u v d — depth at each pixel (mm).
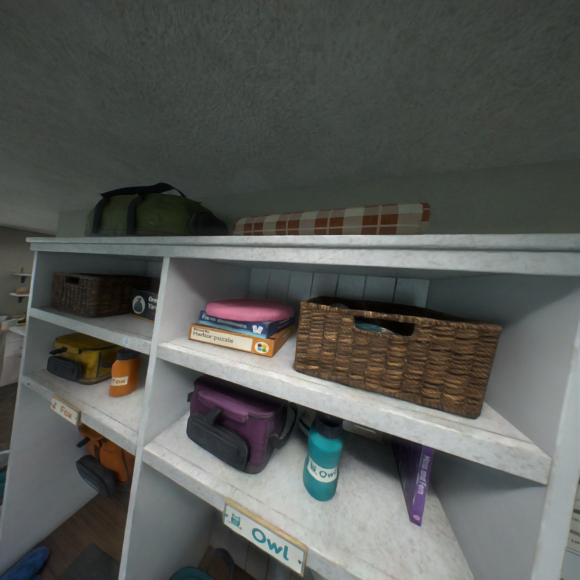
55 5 234
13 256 2038
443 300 401
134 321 500
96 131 449
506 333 240
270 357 340
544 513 173
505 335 241
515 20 213
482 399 215
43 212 1246
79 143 499
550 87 276
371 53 255
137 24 246
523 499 191
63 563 613
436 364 233
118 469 639
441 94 299
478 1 202
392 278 506
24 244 2095
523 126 341
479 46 238
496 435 195
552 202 415
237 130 408
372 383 260
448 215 481
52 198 954
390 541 258
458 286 357
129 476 653
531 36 225
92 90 344
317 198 604
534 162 426
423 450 279
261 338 347
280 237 259
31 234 2130
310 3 214
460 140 383
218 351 350
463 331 219
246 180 613
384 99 314
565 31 218
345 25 229
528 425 198
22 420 572
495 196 450
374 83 291
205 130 416
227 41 255
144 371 634
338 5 214
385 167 488
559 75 261
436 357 227
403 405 233
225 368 302
